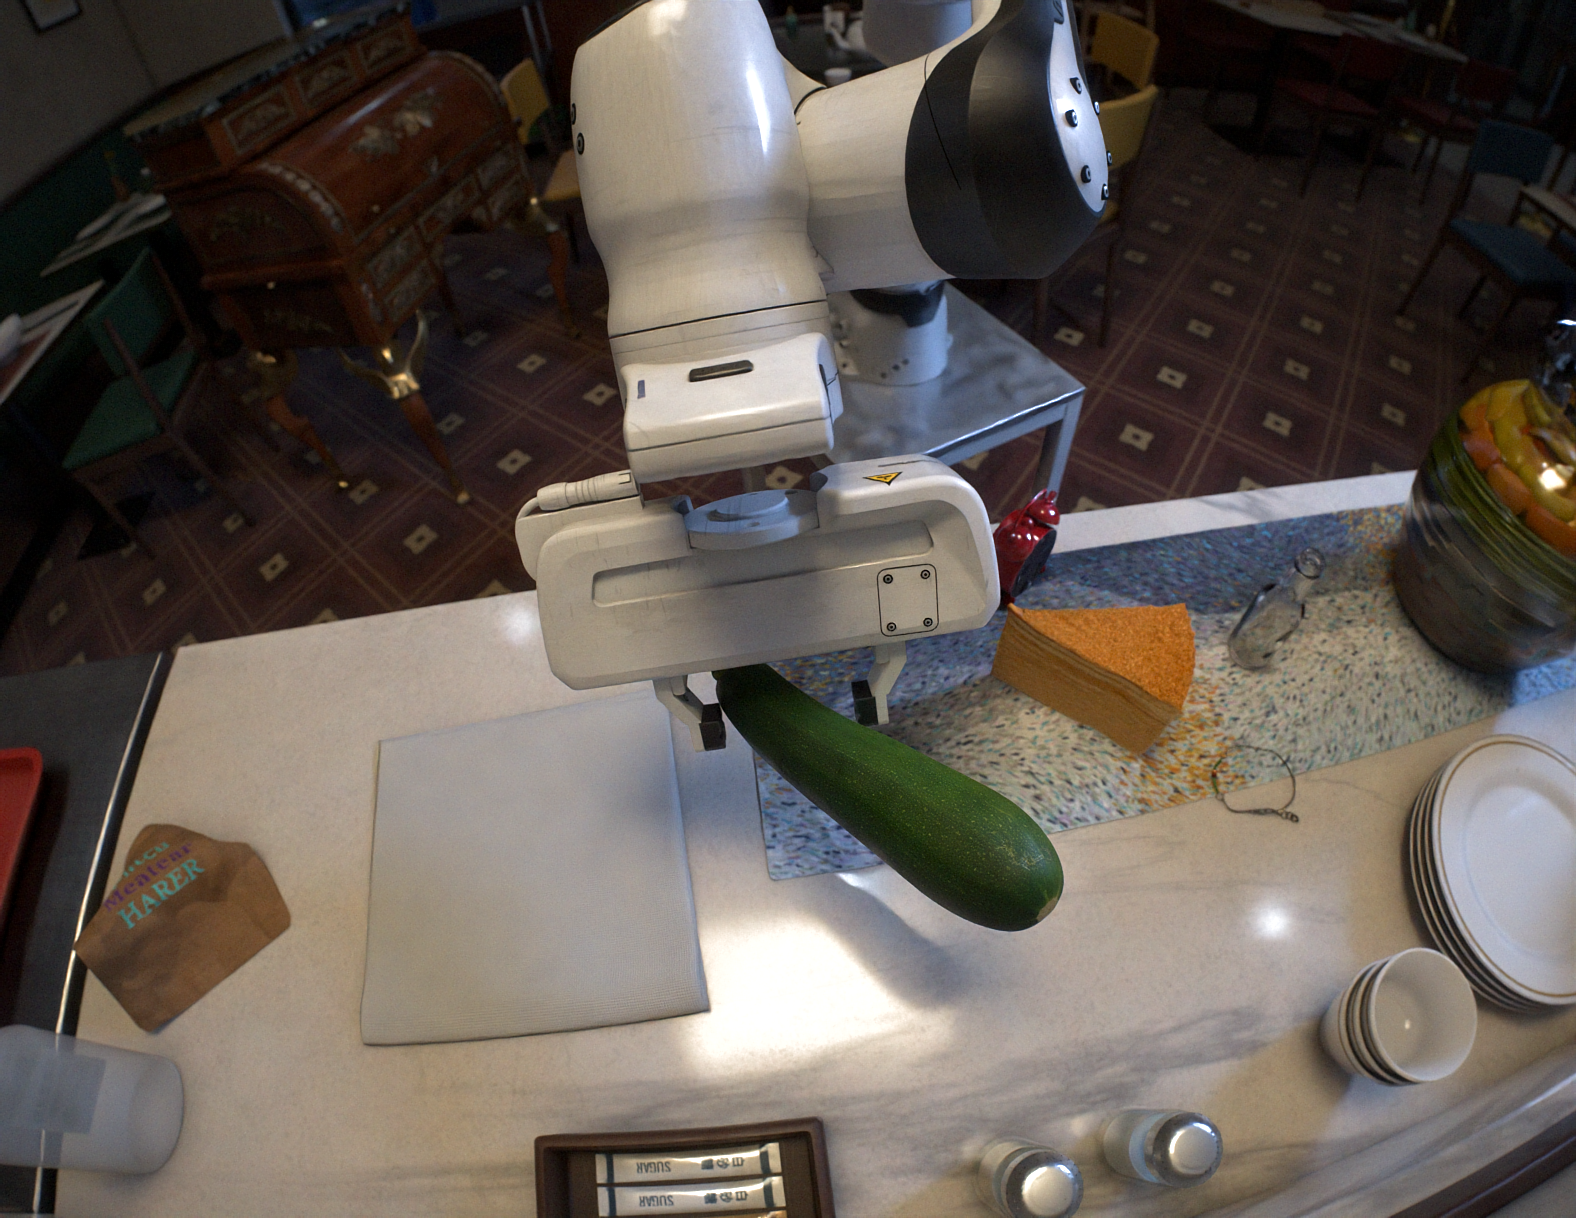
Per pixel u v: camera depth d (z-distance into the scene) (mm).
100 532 2181
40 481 2110
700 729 348
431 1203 333
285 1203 328
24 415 1757
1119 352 2162
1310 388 2007
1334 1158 293
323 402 2447
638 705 518
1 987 405
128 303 1542
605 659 324
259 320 1598
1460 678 454
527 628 575
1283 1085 325
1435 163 2647
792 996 398
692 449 222
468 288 2809
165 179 1283
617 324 266
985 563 306
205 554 2038
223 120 1201
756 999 399
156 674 590
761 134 234
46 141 2401
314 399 2470
